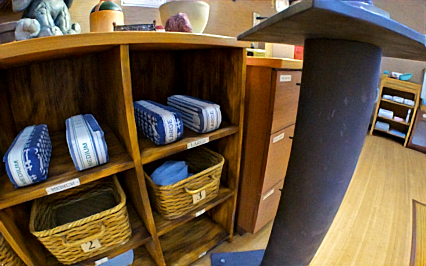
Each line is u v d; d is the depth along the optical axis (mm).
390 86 1792
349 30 162
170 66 822
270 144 649
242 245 845
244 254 782
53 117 561
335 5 114
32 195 278
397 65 1843
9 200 244
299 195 346
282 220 399
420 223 740
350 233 828
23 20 247
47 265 350
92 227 394
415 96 1710
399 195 1027
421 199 926
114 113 487
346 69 237
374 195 1082
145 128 525
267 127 636
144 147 482
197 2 479
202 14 508
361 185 1209
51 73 518
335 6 114
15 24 319
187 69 791
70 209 564
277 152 706
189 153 851
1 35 306
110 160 413
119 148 472
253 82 634
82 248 378
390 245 682
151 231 510
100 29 461
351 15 116
